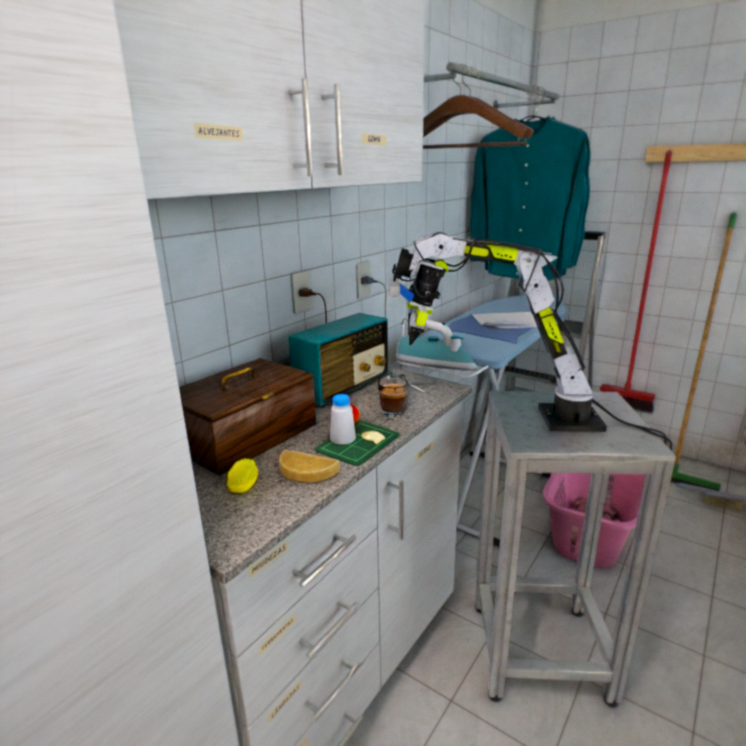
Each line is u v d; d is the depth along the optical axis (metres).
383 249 1.908
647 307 2.698
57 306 0.579
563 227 2.166
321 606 1.148
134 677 0.768
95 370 0.629
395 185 1.891
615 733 1.463
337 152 1.067
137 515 0.717
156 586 0.768
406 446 1.327
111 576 0.703
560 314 2.262
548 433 1.332
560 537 2.087
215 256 1.314
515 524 1.318
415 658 1.698
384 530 1.319
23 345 0.559
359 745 1.446
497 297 2.900
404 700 1.565
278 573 0.999
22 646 0.623
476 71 1.641
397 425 1.323
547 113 2.689
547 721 1.498
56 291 0.576
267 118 0.951
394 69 1.225
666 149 2.429
